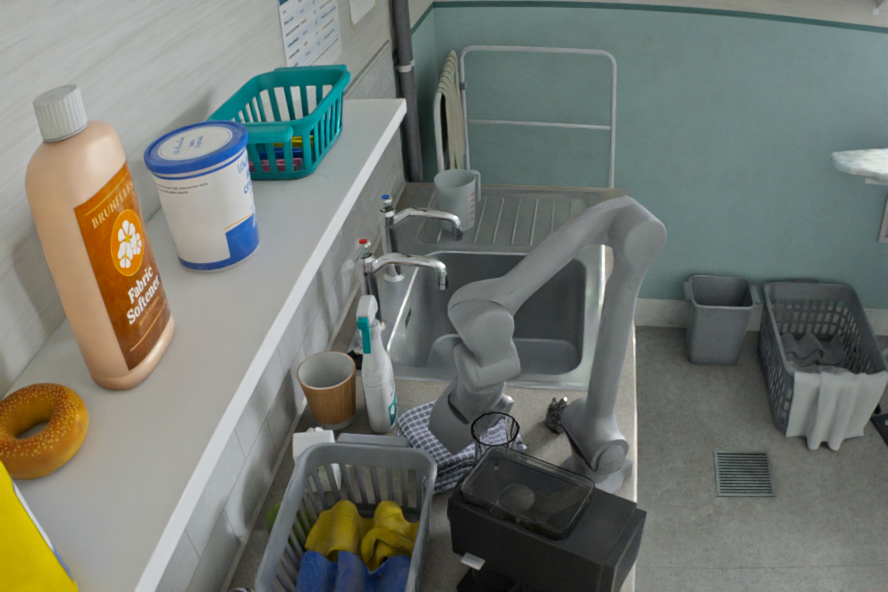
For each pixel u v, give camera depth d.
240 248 0.769
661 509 2.230
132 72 0.815
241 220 0.758
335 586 1.040
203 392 0.618
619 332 1.030
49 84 0.666
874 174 2.053
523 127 2.620
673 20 2.301
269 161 0.913
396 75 2.017
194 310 0.717
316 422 1.372
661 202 2.682
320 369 1.371
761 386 2.630
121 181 0.576
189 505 0.533
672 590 1.980
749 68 2.335
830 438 2.313
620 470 1.194
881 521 2.051
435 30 2.474
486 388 0.991
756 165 2.525
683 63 2.377
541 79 2.508
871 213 2.523
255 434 1.201
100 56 0.747
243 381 0.629
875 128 2.341
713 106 2.439
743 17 2.241
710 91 2.412
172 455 0.558
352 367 1.333
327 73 1.021
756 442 2.409
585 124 2.571
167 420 0.591
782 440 2.400
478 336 0.924
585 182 2.696
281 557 1.000
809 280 2.689
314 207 0.869
